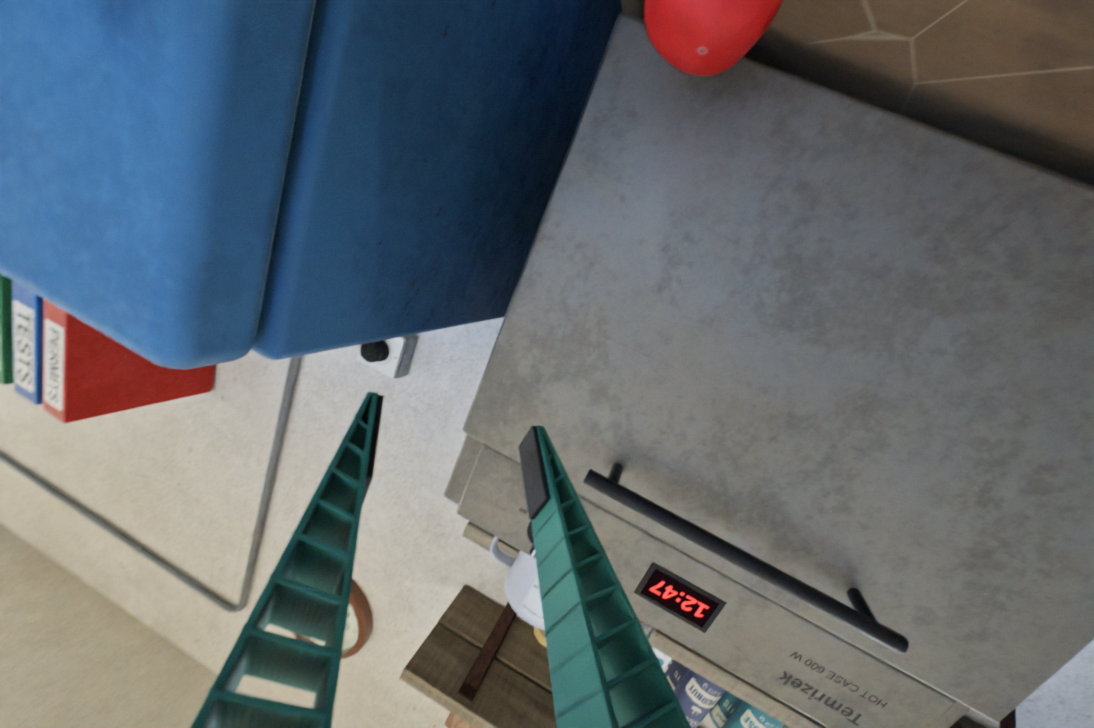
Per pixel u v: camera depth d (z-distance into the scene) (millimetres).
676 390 333
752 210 292
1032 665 312
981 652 319
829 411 309
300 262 253
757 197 290
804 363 306
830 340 298
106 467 1236
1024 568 299
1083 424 272
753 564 305
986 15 198
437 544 985
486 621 921
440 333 859
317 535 112
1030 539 294
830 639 358
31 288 225
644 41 286
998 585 306
